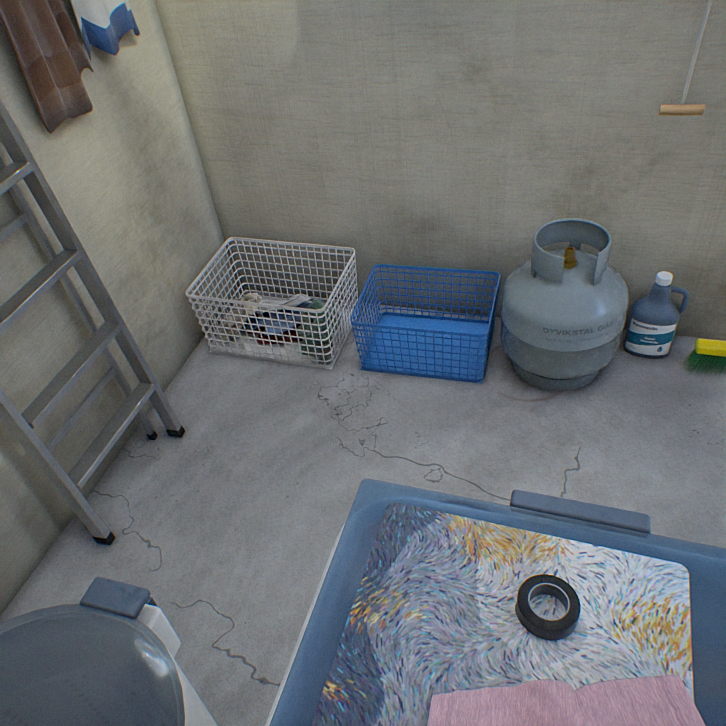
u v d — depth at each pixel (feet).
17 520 5.787
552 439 6.502
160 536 6.171
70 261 5.427
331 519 6.097
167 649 2.993
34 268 5.579
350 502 6.209
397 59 6.247
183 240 7.556
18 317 5.002
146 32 6.534
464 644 2.022
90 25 5.692
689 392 6.759
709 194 6.244
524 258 7.274
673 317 6.772
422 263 7.720
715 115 5.788
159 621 3.206
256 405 7.271
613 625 2.020
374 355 7.645
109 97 6.159
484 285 7.510
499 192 6.837
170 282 7.422
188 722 2.758
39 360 5.764
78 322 6.146
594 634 2.006
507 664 1.968
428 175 6.944
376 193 7.274
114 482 6.699
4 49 5.077
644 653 1.954
